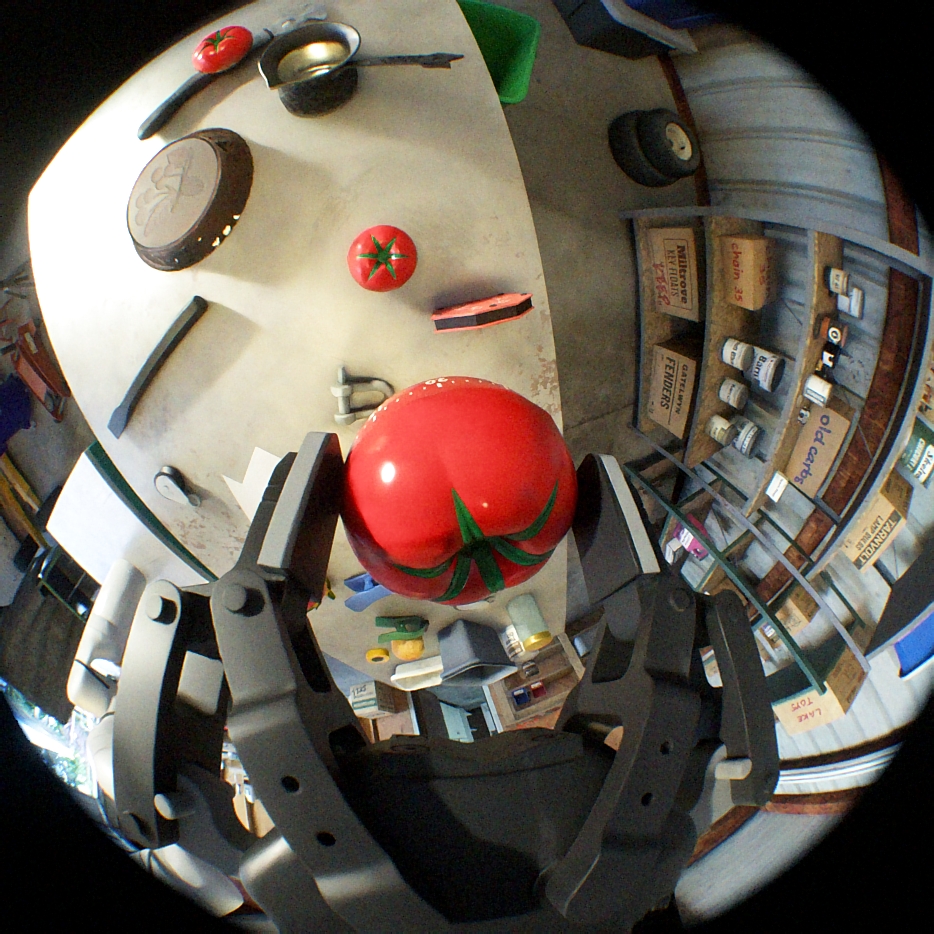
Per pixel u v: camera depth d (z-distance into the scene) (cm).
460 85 15.4
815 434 66.5
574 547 223.8
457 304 30.8
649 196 91.7
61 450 63.8
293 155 16.5
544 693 260.1
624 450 178.4
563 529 7.0
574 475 7.2
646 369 132.8
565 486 6.7
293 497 5.4
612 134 68.1
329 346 29.5
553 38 35.7
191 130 8.8
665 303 106.6
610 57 40.8
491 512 5.7
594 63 44.9
